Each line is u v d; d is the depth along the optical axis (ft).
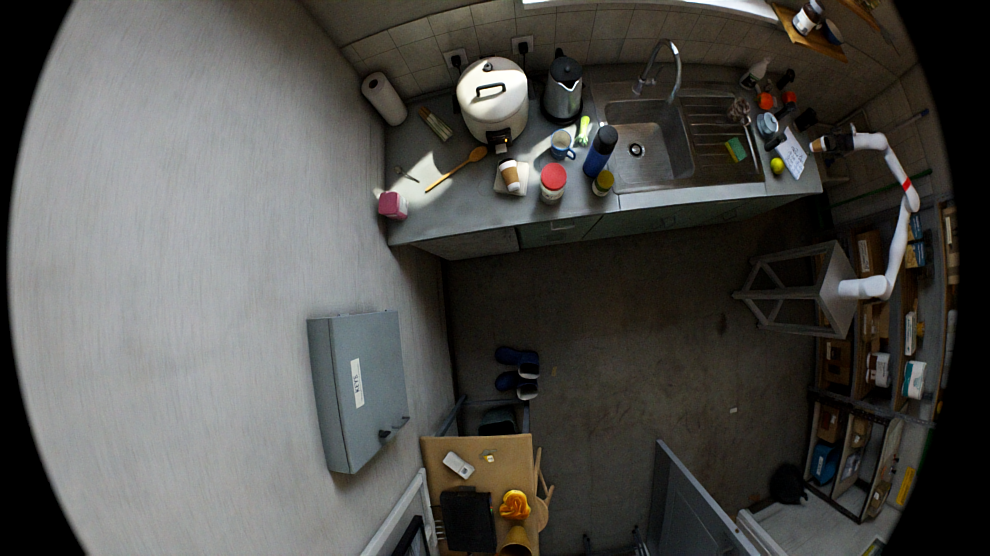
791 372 4.971
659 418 5.594
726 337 5.455
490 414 5.868
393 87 3.736
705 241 5.718
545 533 5.757
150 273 0.938
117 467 0.505
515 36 3.092
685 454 5.381
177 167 1.106
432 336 5.271
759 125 3.102
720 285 5.579
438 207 3.810
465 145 3.819
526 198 3.629
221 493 1.072
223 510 1.037
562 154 3.419
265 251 1.828
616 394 5.820
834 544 1.789
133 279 0.831
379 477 2.811
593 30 2.984
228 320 1.444
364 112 3.470
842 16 1.301
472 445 3.878
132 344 0.782
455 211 3.767
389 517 2.739
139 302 0.856
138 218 0.868
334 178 2.780
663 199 3.338
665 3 2.219
